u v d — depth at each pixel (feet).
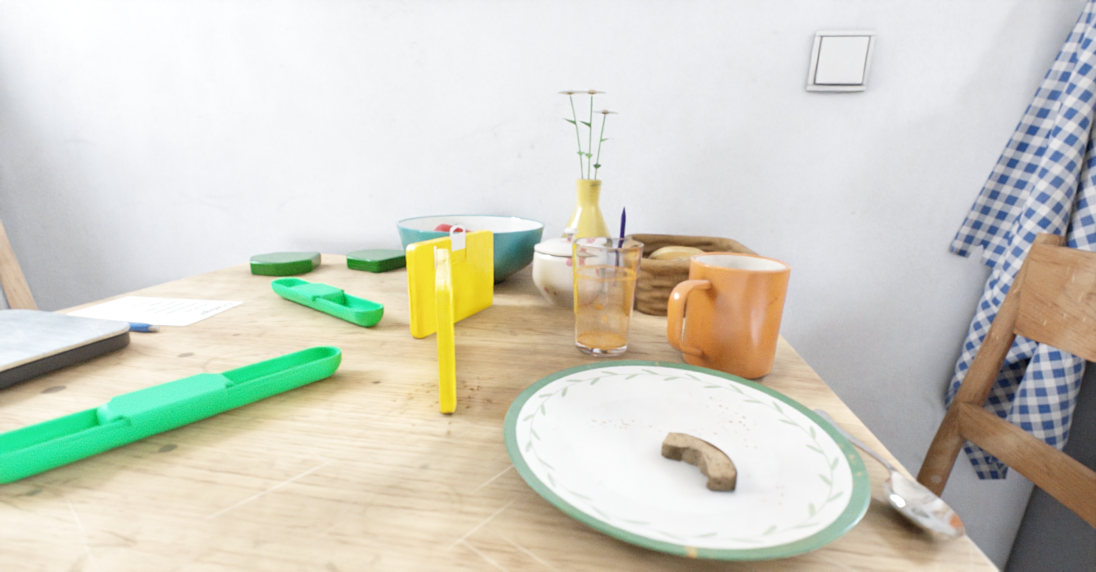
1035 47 2.213
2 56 2.986
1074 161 2.079
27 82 3.008
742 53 2.393
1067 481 1.613
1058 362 2.175
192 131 2.933
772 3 2.318
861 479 0.823
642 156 2.590
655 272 1.826
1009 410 2.591
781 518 0.758
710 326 1.329
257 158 2.917
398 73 2.662
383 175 2.830
